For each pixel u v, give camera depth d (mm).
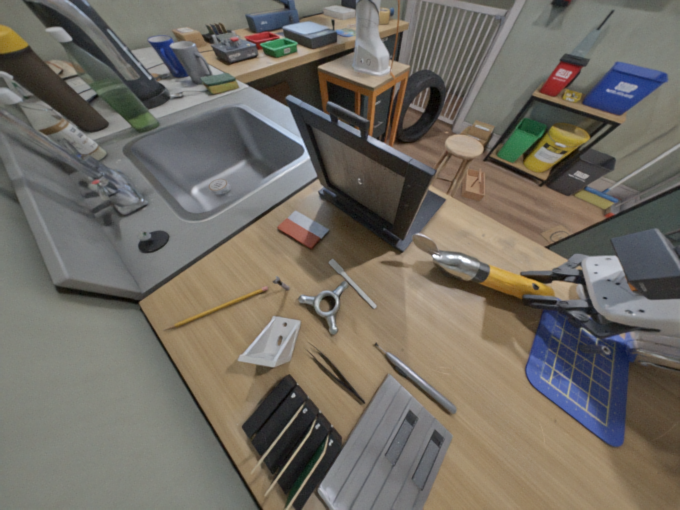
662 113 1296
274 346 266
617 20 1183
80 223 320
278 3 1099
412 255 355
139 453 172
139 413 196
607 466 221
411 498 200
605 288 228
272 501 199
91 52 467
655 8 1090
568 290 331
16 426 134
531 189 1775
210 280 317
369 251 356
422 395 249
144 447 178
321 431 212
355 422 233
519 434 233
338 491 201
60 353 185
